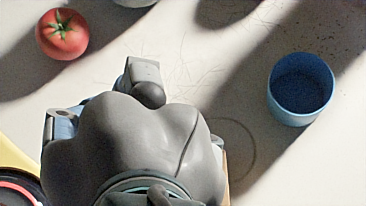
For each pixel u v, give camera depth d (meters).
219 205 0.471
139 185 0.389
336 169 0.882
